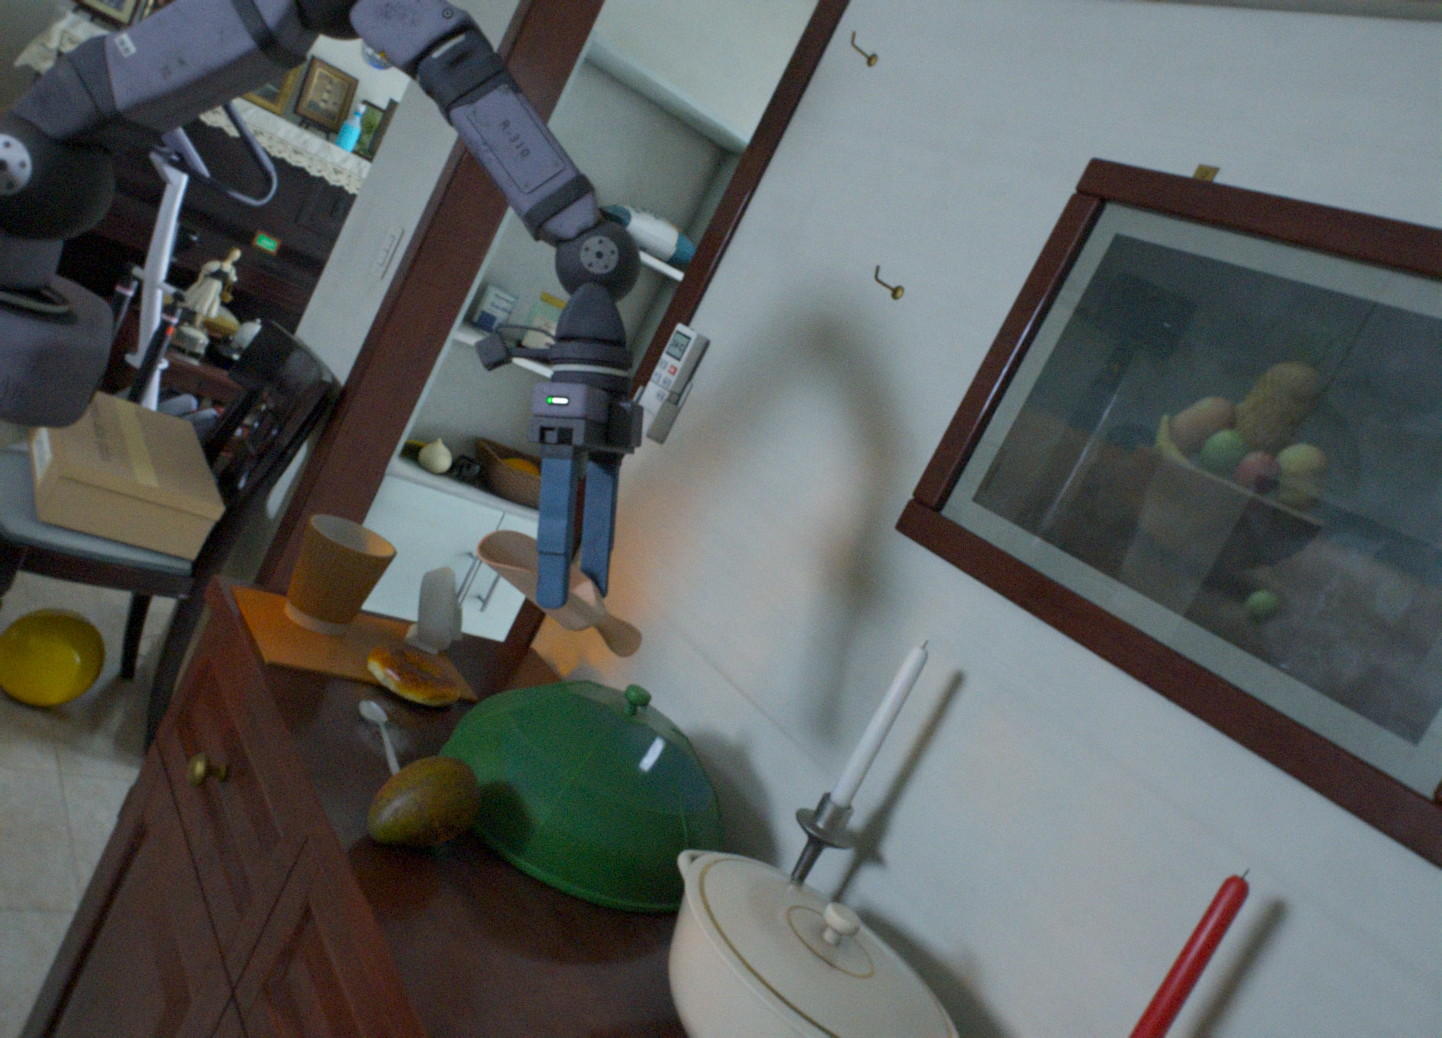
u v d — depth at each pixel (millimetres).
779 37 2963
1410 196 934
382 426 2434
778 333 1459
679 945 901
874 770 1162
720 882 932
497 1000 859
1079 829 988
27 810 2161
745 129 3012
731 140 2782
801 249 1472
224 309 4987
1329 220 952
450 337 2489
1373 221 926
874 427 1293
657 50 2799
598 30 2702
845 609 1249
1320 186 992
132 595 2702
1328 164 992
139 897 1262
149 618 3106
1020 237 1217
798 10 2963
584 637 1577
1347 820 842
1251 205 1007
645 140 2848
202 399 5125
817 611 1278
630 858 1056
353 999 890
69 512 2196
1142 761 965
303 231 5283
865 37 1498
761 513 1389
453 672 1394
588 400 902
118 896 1319
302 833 1026
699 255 1614
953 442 1174
